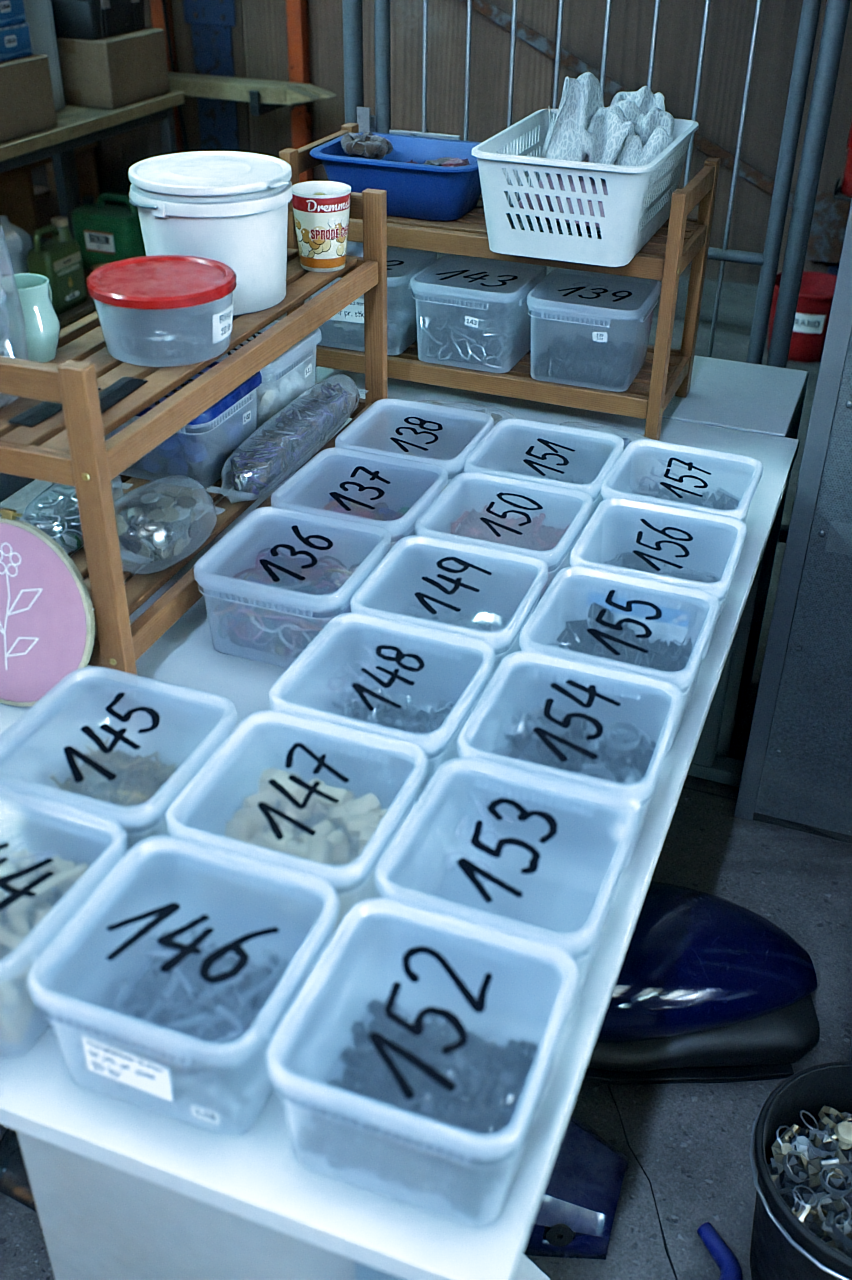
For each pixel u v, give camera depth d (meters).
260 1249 1.031
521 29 4.533
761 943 1.837
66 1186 1.099
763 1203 1.487
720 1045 1.841
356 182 2.097
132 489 1.754
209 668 1.525
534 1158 0.968
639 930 1.800
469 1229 0.918
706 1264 1.652
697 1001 1.756
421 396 2.269
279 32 4.899
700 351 4.575
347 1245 0.915
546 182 1.849
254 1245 1.032
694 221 2.127
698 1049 1.840
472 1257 0.900
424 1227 0.919
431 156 2.203
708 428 2.166
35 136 3.726
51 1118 0.992
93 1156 0.986
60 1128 0.984
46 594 1.395
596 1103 1.859
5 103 3.618
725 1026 1.807
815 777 2.299
